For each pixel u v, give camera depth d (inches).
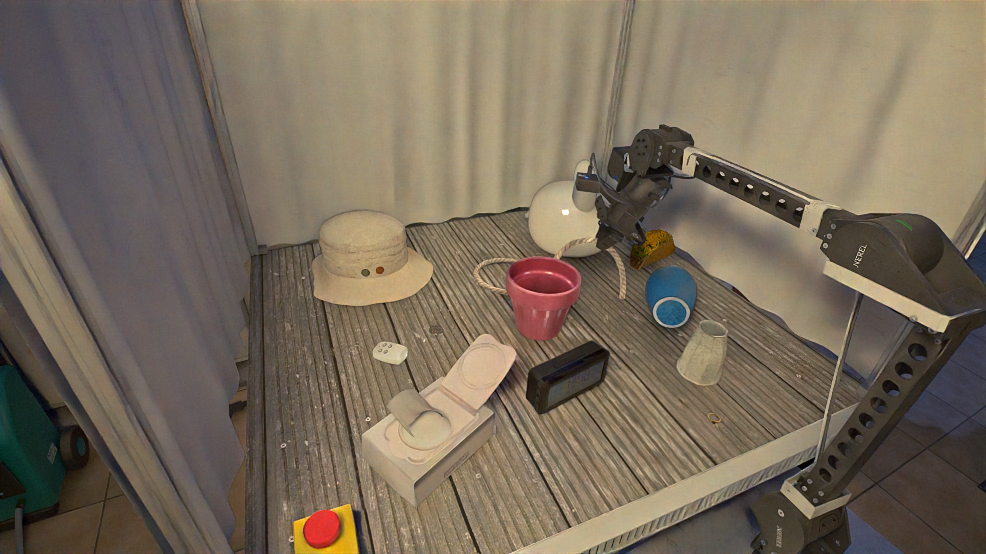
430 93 46.23
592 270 45.83
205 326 27.85
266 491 25.45
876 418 20.45
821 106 33.43
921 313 17.15
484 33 45.81
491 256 47.55
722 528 30.77
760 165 39.03
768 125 37.61
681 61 44.98
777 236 38.42
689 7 43.08
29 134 12.36
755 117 38.52
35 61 12.84
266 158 43.88
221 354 29.59
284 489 25.59
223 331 30.32
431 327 37.59
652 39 47.89
